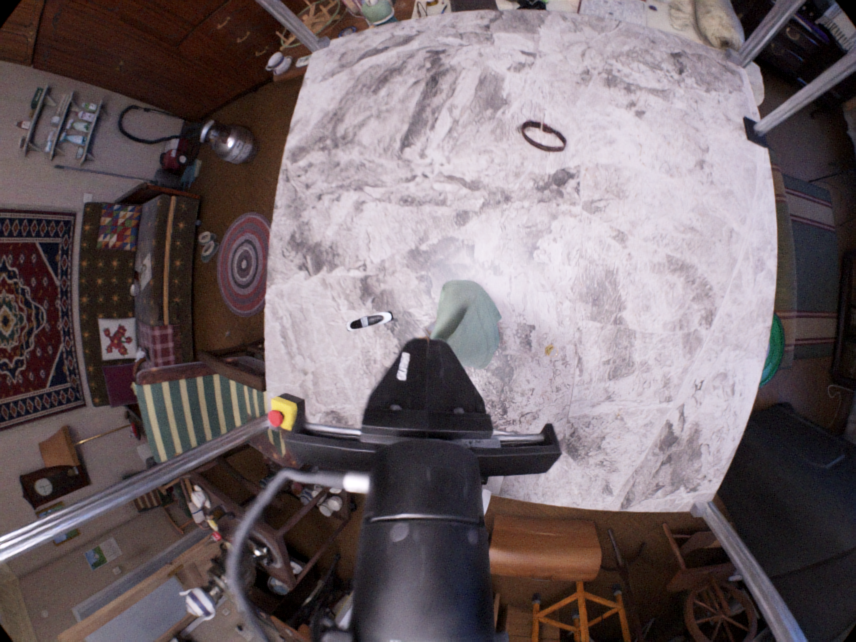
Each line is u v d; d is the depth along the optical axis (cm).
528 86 40.1
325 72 52.0
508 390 48.3
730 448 34.6
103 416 146.5
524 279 45.5
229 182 162.1
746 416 33.1
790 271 55.8
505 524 119.4
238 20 74.1
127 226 136.7
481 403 15.9
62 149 71.7
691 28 34.6
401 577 7.1
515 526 117.4
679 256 36.4
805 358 64.7
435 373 17.7
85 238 112.5
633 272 39.6
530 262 44.9
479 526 10.3
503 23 38.4
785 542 27.8
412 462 11.0
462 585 7.1
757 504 51.0
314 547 179.5
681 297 37.1
